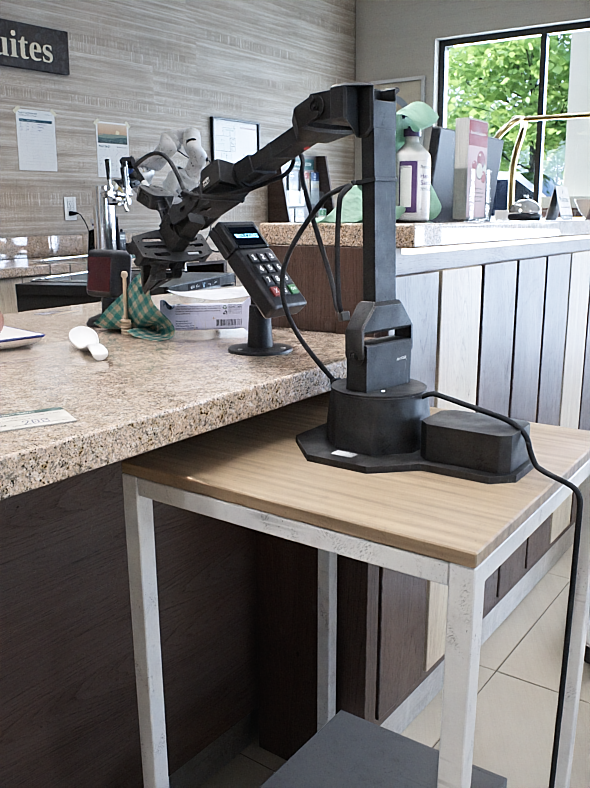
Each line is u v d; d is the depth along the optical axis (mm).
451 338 1515
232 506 854
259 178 1081
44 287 2530
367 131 900
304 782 1170
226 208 1156
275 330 1385
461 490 842
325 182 5393
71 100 3734
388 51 5492
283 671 1530
